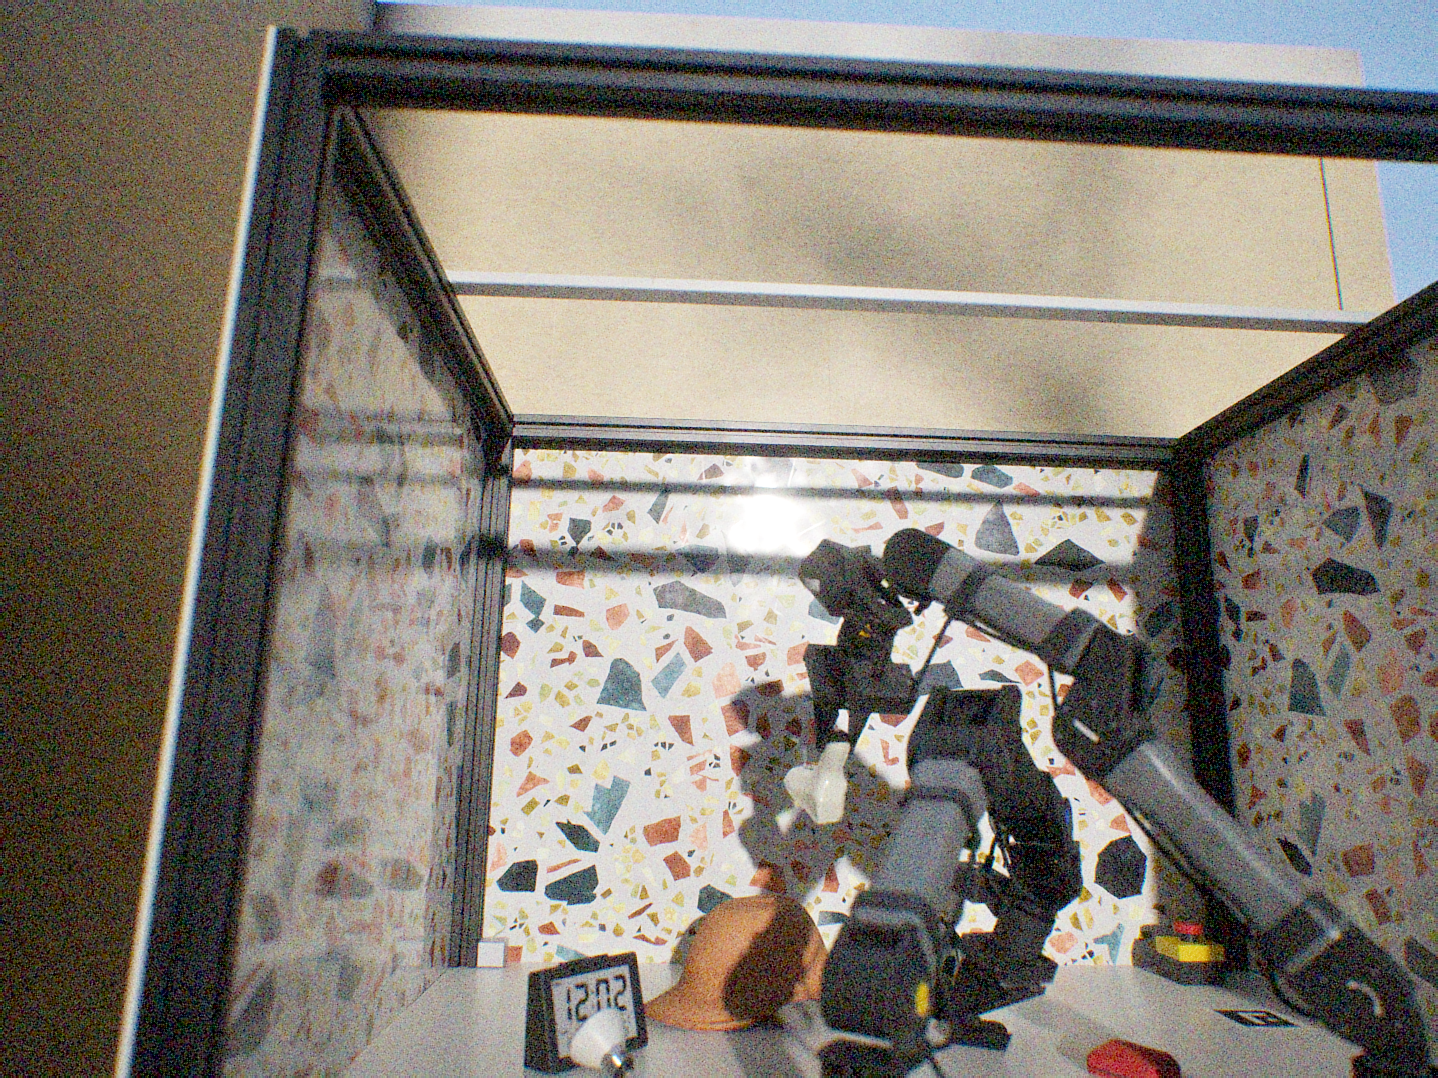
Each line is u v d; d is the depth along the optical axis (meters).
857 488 1.583
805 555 1.553
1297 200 1.933
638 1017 1.014
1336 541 1.253
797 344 1.815
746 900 1.216
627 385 1.782
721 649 1.513
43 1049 1.005
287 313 0.656
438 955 1.293
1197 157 1.944
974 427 1.795
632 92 0.715
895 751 1.494
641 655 1.504
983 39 1.979
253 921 0.713
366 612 0.956
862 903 0.720
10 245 0.922
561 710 1.479
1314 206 1.932
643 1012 1.021
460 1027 1.070
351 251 0.879
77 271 1.022
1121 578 1.575
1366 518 1.199
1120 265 1.883
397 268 0.989
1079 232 1.894
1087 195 1.913
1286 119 0.737
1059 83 0.732
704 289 1.114
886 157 1.911
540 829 1.440
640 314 1.813
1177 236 1.903
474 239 1.832
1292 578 1.341
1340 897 1.227
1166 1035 1.087
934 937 0.705
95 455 1.063
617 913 1.420
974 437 1.572
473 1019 1.102
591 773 1.461
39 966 0.995
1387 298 1.891
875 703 0.949
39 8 0.953
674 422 1.548
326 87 0.705
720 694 1.498
